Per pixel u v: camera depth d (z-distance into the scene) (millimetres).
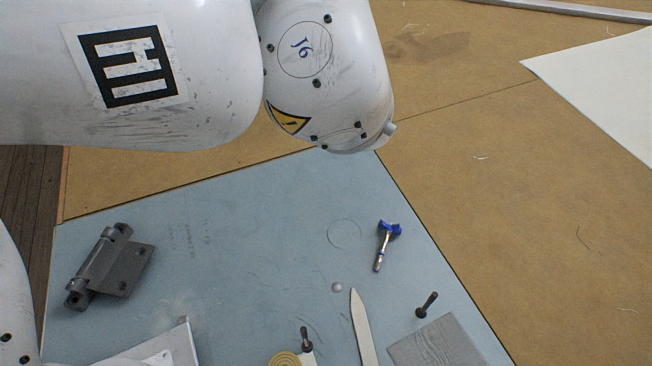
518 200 640
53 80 96
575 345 488
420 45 963
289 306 527
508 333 499
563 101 810
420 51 947
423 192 655
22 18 87
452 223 612
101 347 496
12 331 256
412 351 485
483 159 703
